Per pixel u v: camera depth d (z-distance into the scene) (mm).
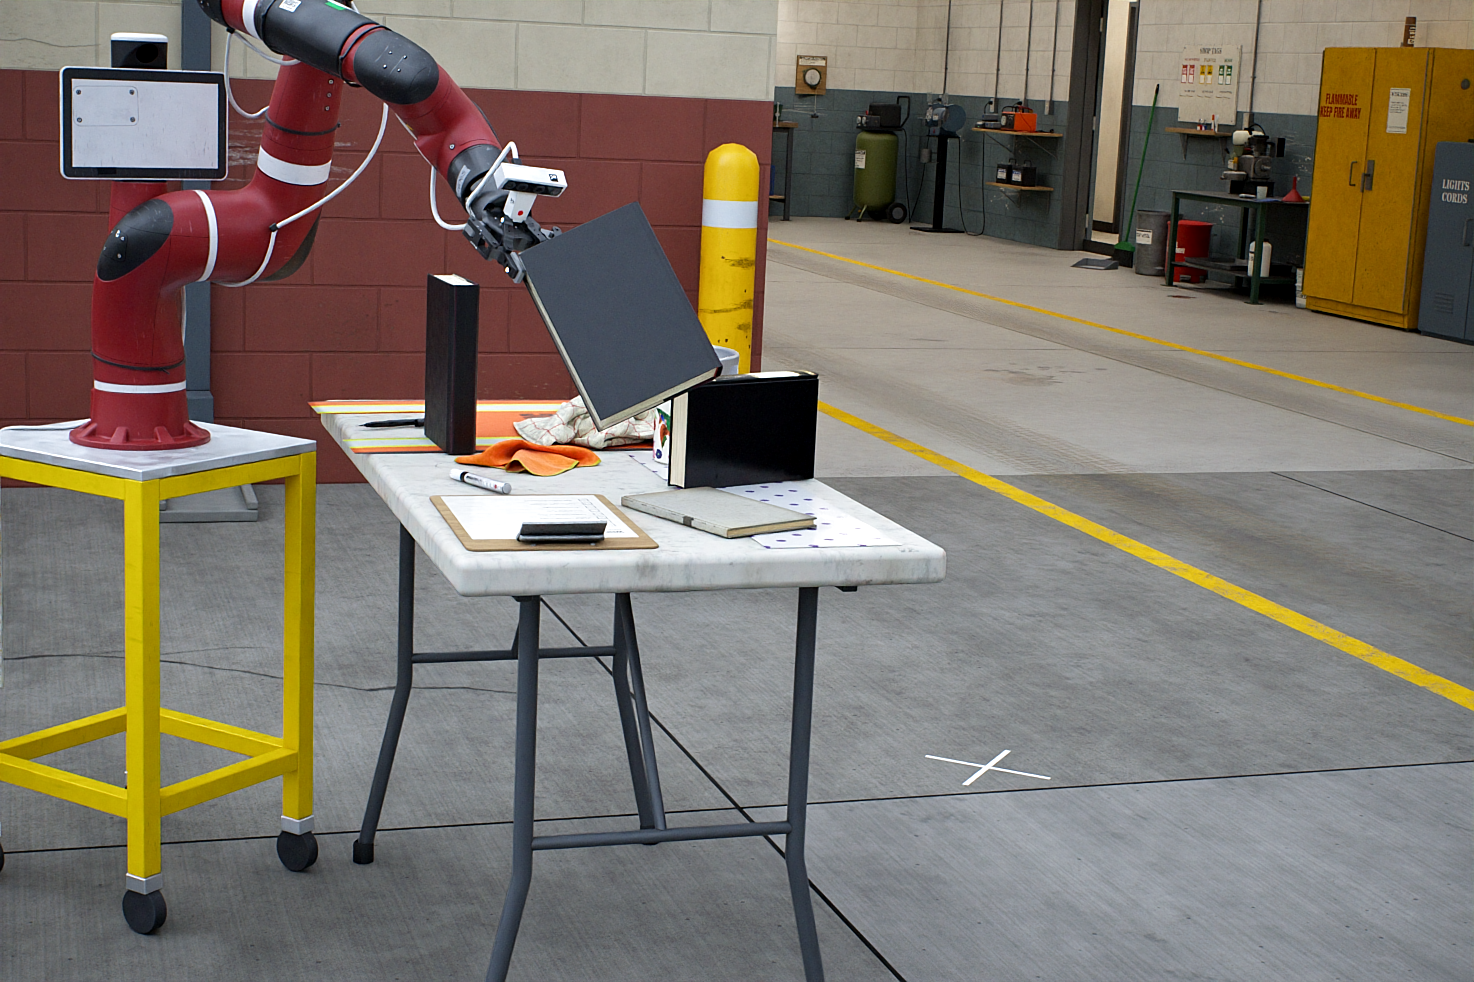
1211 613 5583
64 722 4236
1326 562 6271
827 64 20781
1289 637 5370
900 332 11579
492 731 4311
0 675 3456
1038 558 6143
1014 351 10978
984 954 3314
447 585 5498
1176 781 4197
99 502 6301
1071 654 5111
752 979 3183
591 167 6804
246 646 4843
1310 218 13725
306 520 3409
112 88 3200
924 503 6873
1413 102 12689
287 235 3272
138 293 3213
